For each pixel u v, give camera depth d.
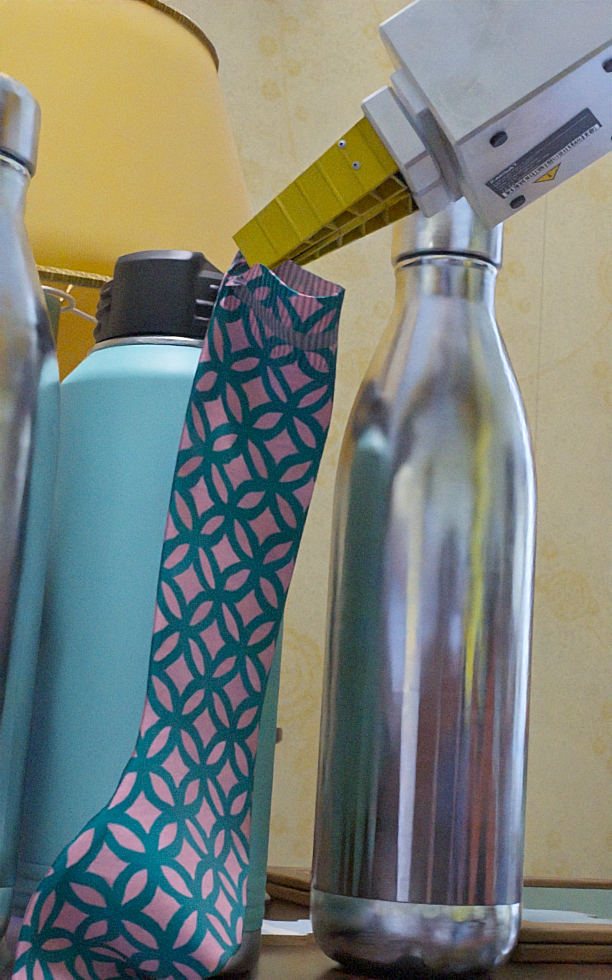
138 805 0.496
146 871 0.488
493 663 0.582
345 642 0.593
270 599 0.555
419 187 0.540
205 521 0.538
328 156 0.536
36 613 0.528
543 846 1.110
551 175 0.565
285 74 1.088
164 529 0.544
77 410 0.564
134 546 0.543
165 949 0.485
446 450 0.588
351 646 0.590
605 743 1.144
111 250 0.703
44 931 0.480
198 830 0.512
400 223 0.630
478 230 0.620
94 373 0.562
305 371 0.546
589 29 0.492
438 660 0.575
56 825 0.536
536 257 1.166
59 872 0.479
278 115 1.082
